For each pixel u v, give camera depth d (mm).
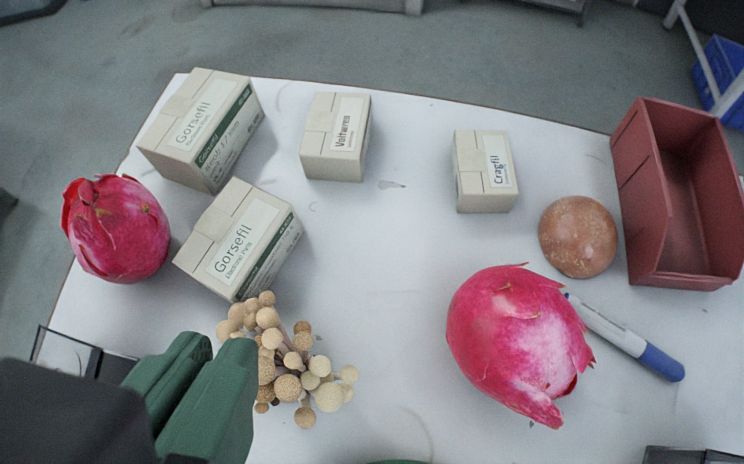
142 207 283
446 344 308
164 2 1864
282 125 412
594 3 1661
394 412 288
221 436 85
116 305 336
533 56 1484
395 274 336
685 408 263
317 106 368
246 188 322
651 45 1522
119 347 318
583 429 269
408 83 1438
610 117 1335
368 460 273
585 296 316
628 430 264
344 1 1645
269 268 322
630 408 271
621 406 273
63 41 1850
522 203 357
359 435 282
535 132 391
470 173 333
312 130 355
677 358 283
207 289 339
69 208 280
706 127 318
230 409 96
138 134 425
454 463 268
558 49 1502
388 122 405
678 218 334
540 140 386
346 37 1577
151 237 296
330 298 330
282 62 1534
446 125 399
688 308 301
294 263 345
